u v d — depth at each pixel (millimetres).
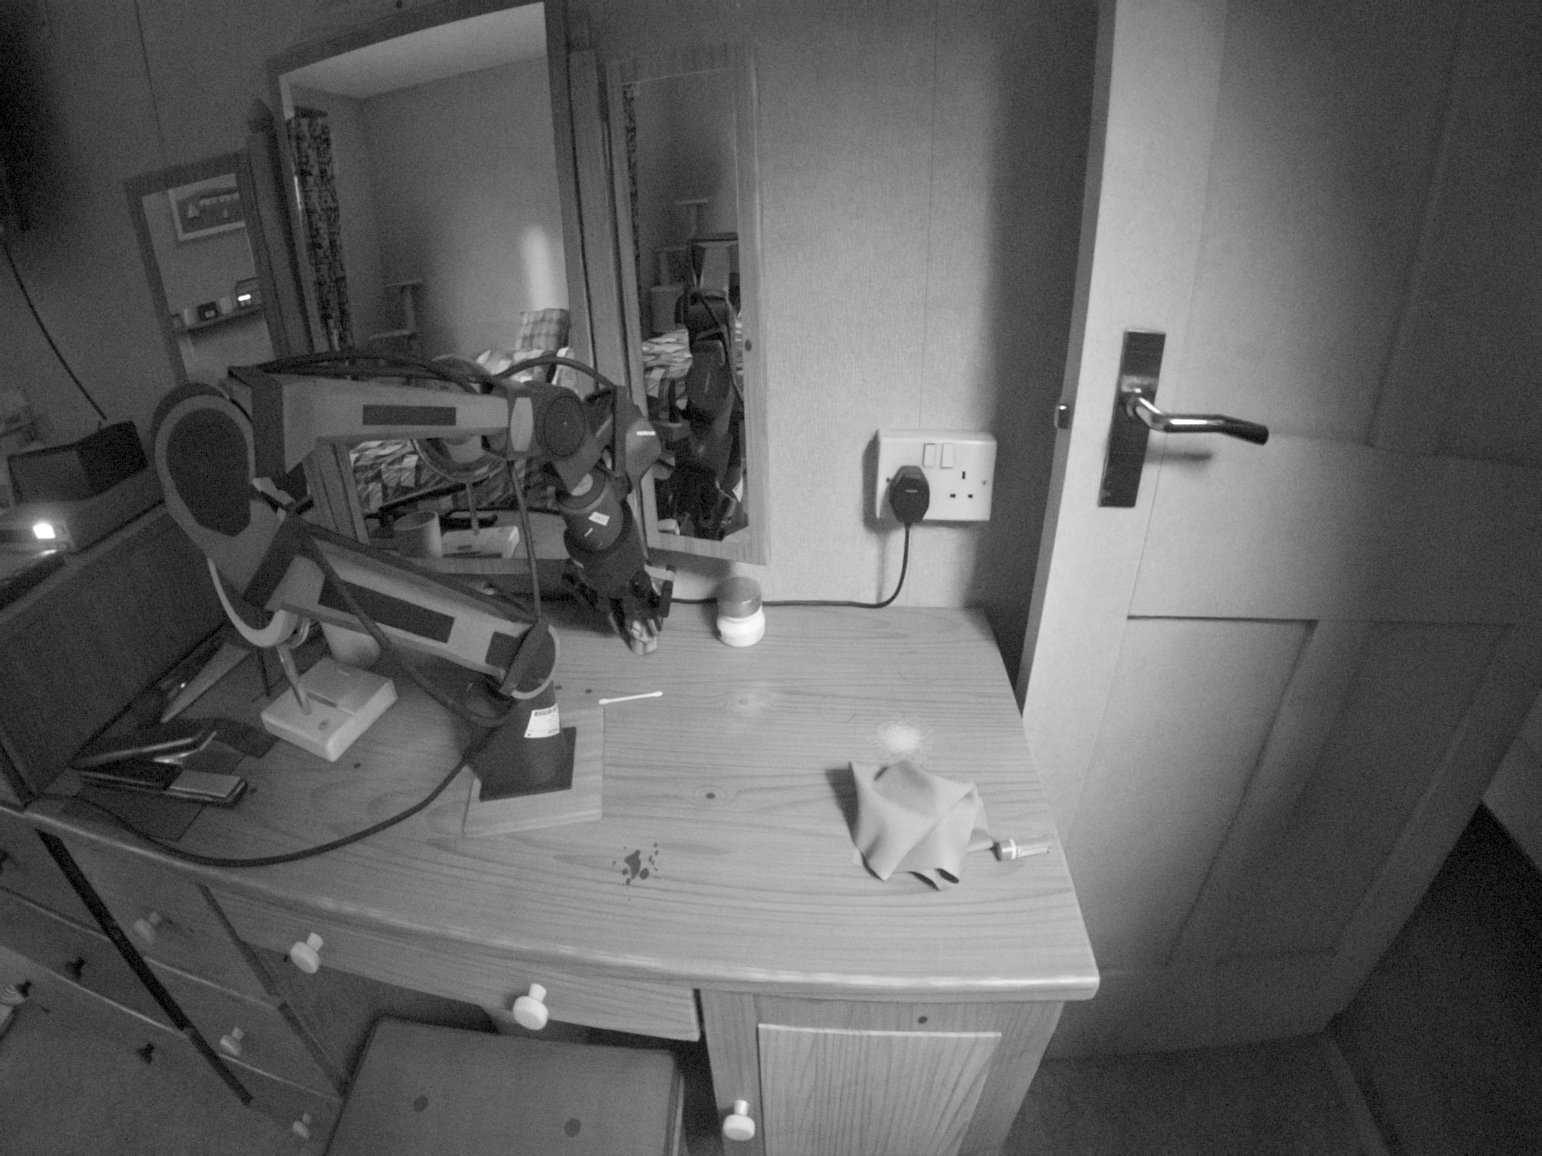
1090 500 604
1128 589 640
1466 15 366
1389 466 542
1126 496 592
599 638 808
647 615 716
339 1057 726
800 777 611
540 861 537
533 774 583
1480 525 550
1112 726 734
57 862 600
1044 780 761
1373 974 1057
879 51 581
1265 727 713
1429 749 702
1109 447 575
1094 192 498
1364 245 472
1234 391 551
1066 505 609
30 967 841
